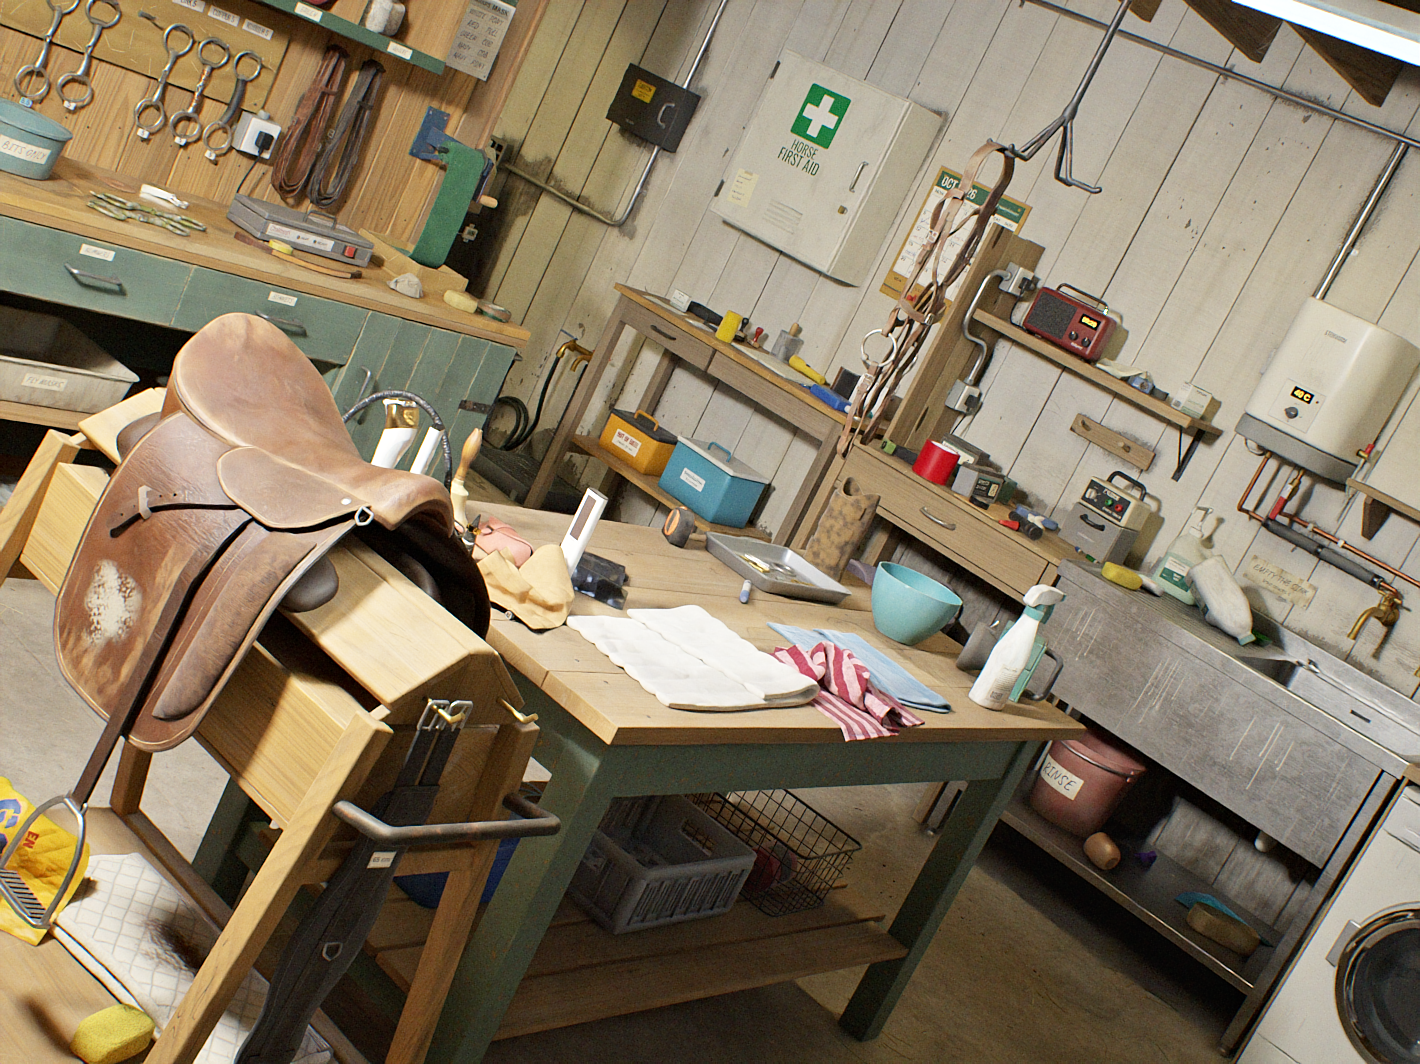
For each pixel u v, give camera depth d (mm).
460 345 4428
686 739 2482
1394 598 4812
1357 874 4276
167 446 2217
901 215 5976
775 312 6253
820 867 3779
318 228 4192
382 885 2102
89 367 3983
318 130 4365
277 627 2205
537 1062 3024
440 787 2180
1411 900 4196
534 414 6902
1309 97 5173
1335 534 5012
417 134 4642
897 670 3228
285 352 2418
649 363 6578
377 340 4226
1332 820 4340
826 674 2929
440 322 4338
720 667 2731
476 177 4510
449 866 2221
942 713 3144
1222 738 4523
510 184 7098
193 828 3242
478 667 2083
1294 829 4393
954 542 5117
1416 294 4938
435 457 4561
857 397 3358
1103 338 5288
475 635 2107
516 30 4710
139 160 4117
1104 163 5546
